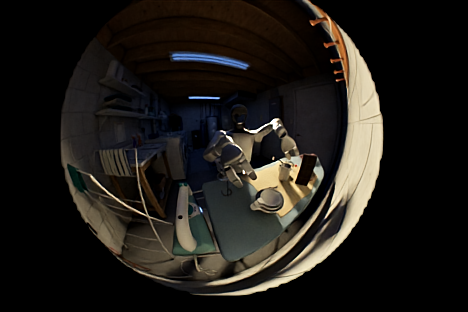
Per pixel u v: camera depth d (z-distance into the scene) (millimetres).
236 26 530
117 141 648
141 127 1233
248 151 556
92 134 265
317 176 291
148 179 1094
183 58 815
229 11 323
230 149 293
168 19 292
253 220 189
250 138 549
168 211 799
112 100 418
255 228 159
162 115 1940
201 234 123
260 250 326
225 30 512
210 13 346
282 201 197
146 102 1430
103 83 293
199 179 1635
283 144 389
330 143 803
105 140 448
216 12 337
